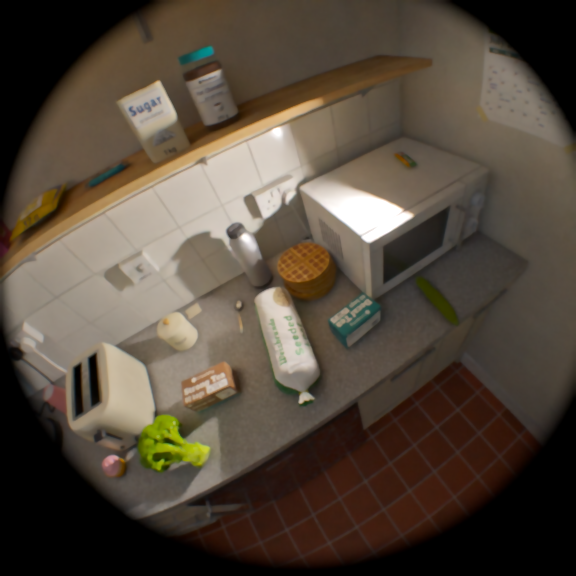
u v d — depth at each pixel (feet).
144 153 1.980
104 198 1.576
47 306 2.386
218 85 1.684
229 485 2.067
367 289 2.584
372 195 2.434
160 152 1.687
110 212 2.244
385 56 2.445
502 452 3.613
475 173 2.330
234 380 2.366
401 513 3.462
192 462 1.906
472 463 3.657
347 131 2.939
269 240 3.320
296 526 3.644
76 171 1.944
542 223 2.281
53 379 2.882
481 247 2.823
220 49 1.948
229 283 3.356
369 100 2.828
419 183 2.398
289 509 3.837
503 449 3.638
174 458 1.907
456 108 2.491
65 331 2.641
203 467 1.998
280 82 2.327
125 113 1.459
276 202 2.897
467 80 2.215
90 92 1.684
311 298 2.850
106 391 1.966
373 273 2.352
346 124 2.879
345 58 2.453
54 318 2.494
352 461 4.142
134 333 3.134
